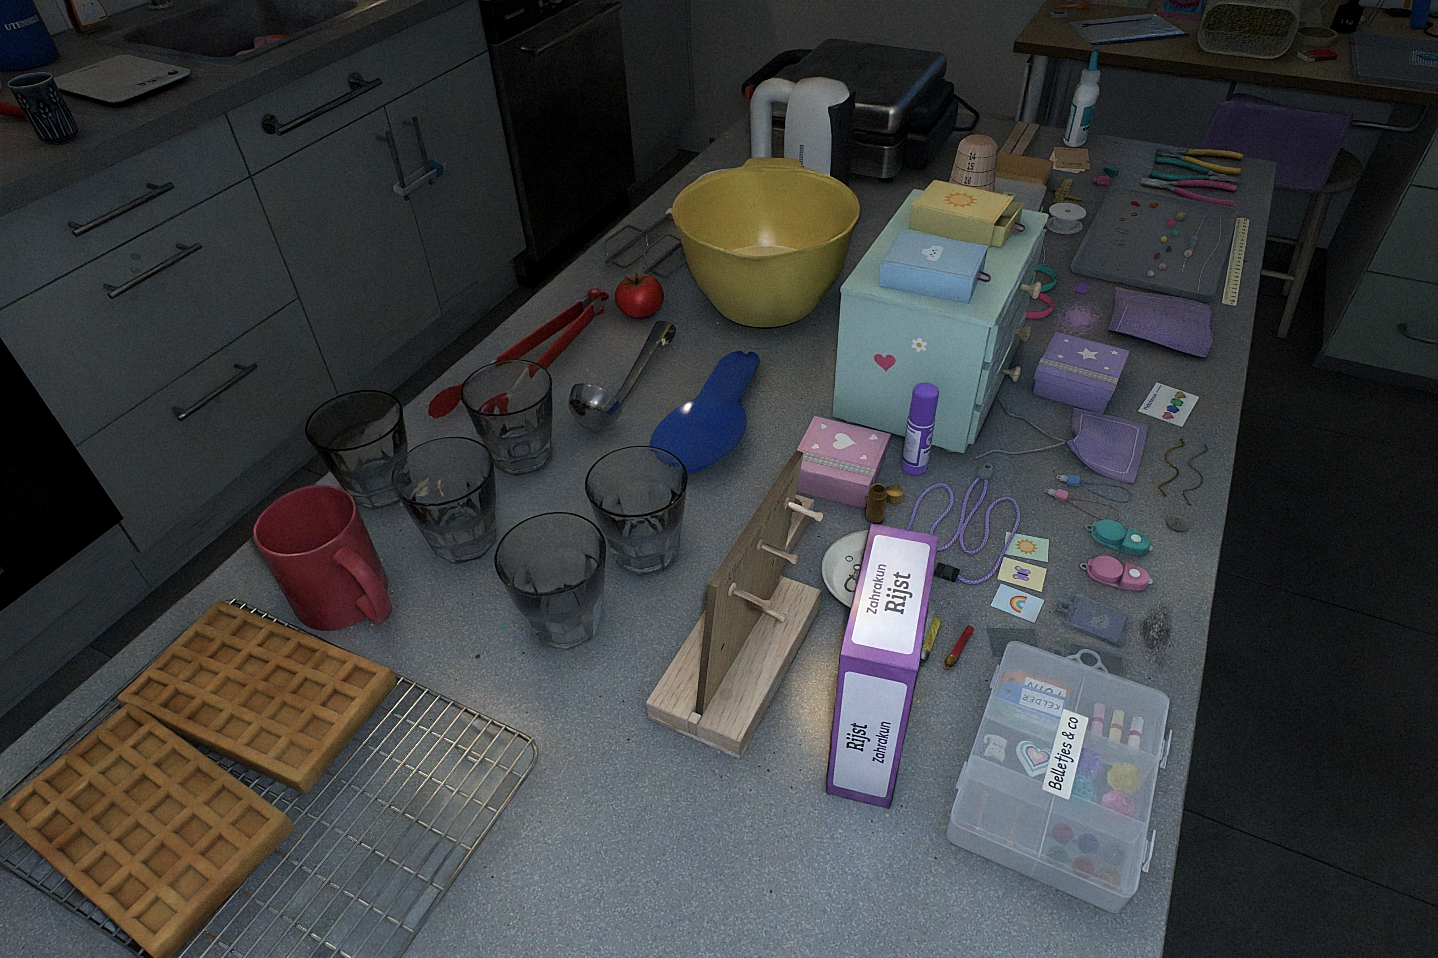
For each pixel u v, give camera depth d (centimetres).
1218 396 98.0
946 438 90.9
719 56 329.7
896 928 59.6
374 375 245.0
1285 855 153.0
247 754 65.9
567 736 70.5
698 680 71.1
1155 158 138.8
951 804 65.6
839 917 60.2
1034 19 232.8
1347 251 248.6
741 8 315.0
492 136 249.8
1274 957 141.6
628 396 101.0
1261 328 262.3
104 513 175.8
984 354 82.9
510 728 69.4
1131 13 233.9
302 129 195.4
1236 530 206.2
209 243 183.7
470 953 59.3
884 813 65.3
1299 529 205.9
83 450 172.8
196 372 189.5
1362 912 146.0
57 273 159.5
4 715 180.3
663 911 60.8
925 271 81.8
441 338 264.9
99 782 64.6
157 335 179.5
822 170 118.4
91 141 156.5
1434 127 201.7
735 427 94.3
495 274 278.7
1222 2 204.9
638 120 313.8
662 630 77.6
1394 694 174.6
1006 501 87.5
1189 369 101.6
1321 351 245.1
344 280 217.8
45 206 154.7
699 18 324.1
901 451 93.2
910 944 58.9
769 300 102.7
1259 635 185.3
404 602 80.7
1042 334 107.3
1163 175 134.0
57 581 175.7
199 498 199.1
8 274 152.7
